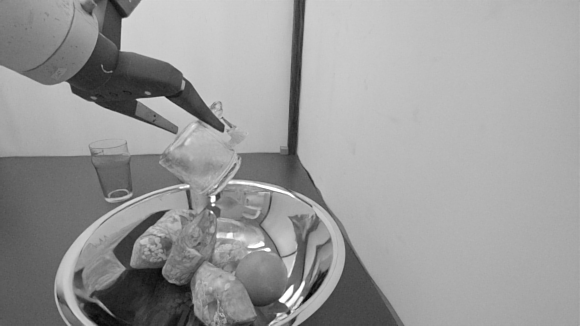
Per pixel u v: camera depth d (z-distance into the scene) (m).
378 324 0.416
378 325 0.414
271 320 0.389
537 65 0.220
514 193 0.239
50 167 0.908
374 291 0.475
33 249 0.539
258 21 0.954
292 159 1.070
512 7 0.242
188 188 0.564
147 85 0.269
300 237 0.509
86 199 0.725
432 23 0.340
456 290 0.306
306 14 0.910
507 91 0.246
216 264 0.458
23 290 0.449
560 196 0.208
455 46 0.308
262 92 1.046
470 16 0.287
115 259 0.428
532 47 0.224
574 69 0.196
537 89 0.220
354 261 0.545
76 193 0.753
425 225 0.364
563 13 0.202
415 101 0.376
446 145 0.324
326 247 0.428
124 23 0.895
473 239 0.283
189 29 0.927
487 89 0.267
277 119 1.090
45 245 0.551
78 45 0.217
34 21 0.190
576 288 0.201
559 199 0.208
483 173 0.271
